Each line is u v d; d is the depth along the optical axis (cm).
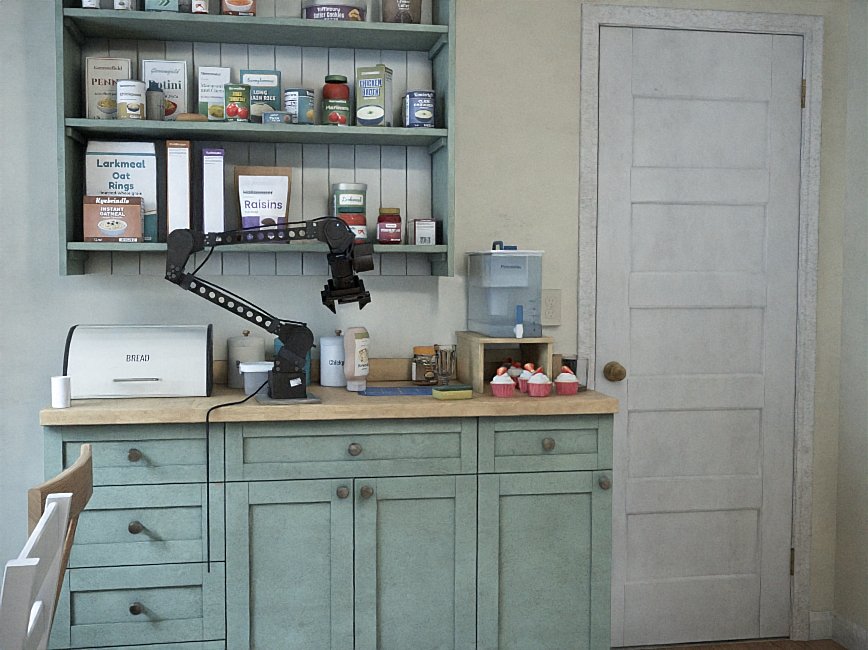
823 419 341.2
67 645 252.1
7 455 296.3
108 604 254.0
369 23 280.3
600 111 322.1
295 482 259.8
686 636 337.1
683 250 330.6
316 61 304.3
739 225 333.5
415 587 267.5
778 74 331.9
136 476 252.8
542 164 319.5
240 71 287.8
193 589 257.4
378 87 291.3
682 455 334.4
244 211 281.0
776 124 332.7
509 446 269.9
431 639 269.0
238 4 275.5
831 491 343.2
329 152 306.5
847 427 337.1
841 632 338.8
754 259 335.1
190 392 270.3
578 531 274.6
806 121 333.3
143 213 278.0
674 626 336.2
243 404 257.0
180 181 278.8
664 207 328.7
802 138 334.4
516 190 318.5
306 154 305.3
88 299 297.9
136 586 254.3
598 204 323.6
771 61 331.2
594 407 269.0
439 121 299.3
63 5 267.1
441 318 316.6
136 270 298.6
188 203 279.6
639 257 328.1
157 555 254.8
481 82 314.7
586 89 319.1
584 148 319.9
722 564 339.1
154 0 273.0
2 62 290.2
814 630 343.4
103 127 271.5
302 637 263.0
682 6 324.7
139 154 281.8
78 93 288.7
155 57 296.2
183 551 255.8
